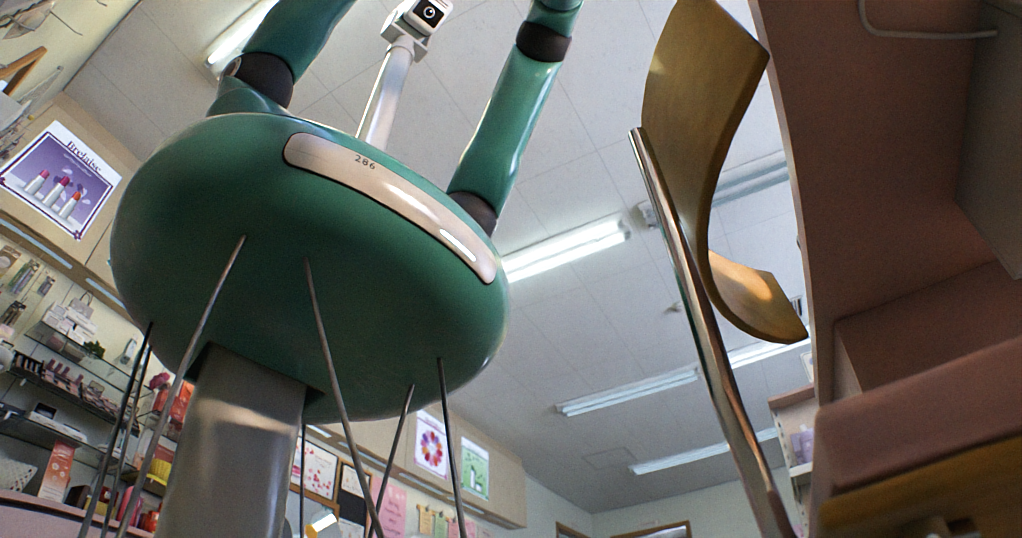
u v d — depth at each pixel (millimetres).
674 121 408
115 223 511
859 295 556
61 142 1940
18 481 1380
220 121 473
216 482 540
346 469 3346
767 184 2643
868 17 308
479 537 4468
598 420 4779
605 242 2992
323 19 648
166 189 457
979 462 134
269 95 634
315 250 508
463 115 2375
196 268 515
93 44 1716
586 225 2914
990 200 370
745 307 550
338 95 2250
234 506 540
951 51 322
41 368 1661
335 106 2292
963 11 297
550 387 4272
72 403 1836
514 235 2970
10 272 1744
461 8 1982
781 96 364
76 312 1925
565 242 2981
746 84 321
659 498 6744
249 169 457
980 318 491
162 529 482
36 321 1791
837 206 450
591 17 2030
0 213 1661
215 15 1874
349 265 527
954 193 433
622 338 3779
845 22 313
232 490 549
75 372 1894
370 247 519
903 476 145
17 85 1171
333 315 582
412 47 1033
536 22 785
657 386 4250
